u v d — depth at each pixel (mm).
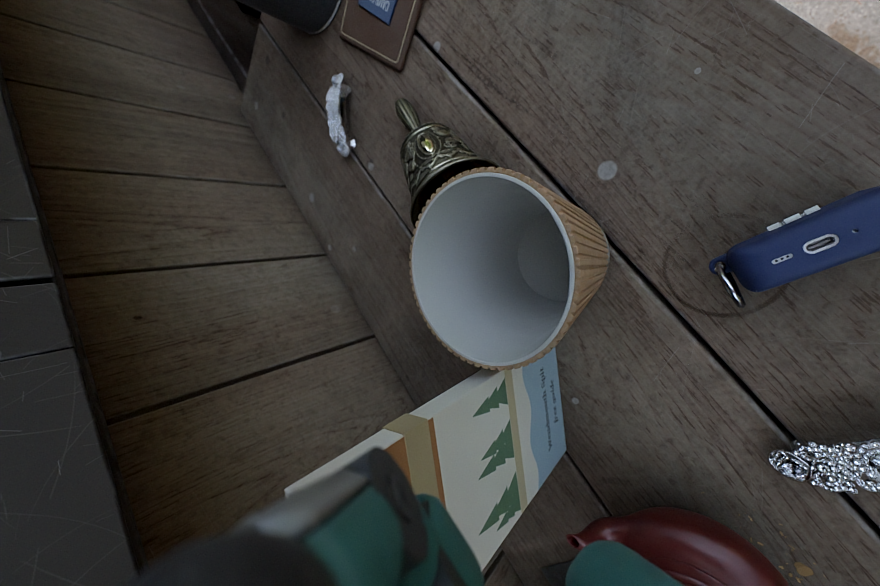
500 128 277
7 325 172
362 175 389
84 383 175
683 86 200
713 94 192
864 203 135
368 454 68
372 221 391
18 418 155
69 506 148
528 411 234
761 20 176
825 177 171
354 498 53
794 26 170
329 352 388
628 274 234
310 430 314
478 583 82
